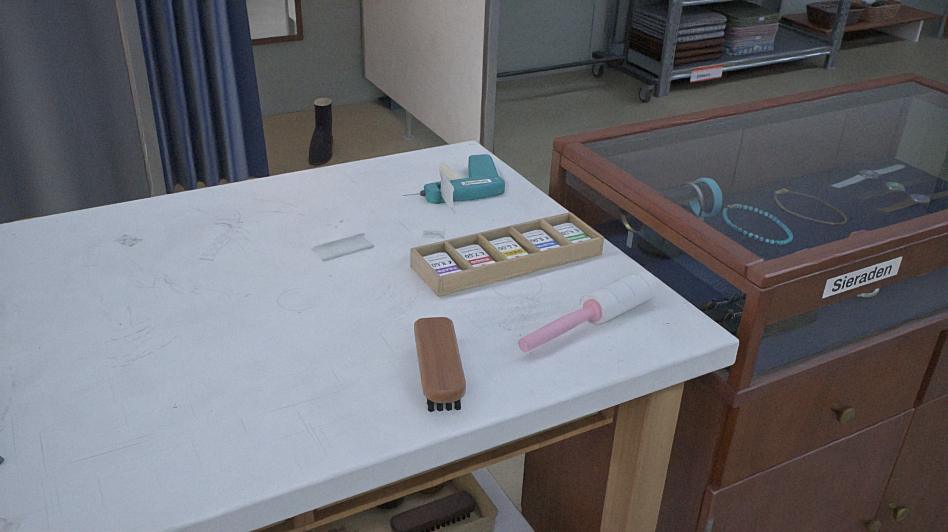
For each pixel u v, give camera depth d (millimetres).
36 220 1333
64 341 1073
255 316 1132
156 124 2703
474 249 1261
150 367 1035
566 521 1761
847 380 1341
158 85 2789
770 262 1147
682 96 4511
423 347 1025
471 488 1733
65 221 1334
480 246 1277
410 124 3892
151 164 2699
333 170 1521
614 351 1092
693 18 4493
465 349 1085
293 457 913
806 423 1344
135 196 2868
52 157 2626
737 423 1250
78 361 1040
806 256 1164
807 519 1503
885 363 1373
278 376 1028
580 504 1692
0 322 1103
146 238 1297
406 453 929
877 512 1630
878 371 1374
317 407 983
